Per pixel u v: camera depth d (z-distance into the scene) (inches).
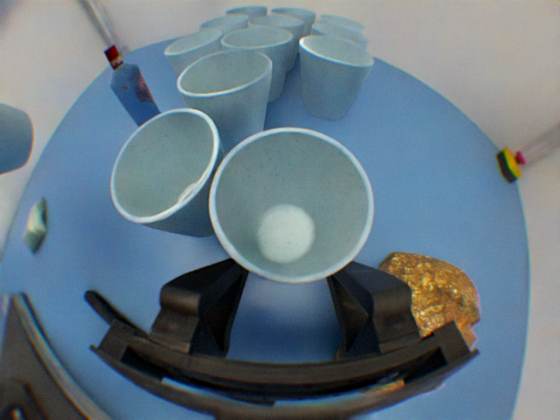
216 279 3.41
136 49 15.35
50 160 9.48
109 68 14.53
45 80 6.50
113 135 9.24
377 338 2.11
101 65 13.54
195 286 3.00
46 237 6.93
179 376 2.04
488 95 6.75
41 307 5.06
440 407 3.55
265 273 3.27
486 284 5.97
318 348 5.97
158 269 6.85
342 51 6.82
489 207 7.64
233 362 2.09
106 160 8.61
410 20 6.29
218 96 4.71
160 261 6.95
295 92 9.68
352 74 5.74
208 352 2.70
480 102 8.04
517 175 7.09
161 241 7.20
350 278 3.47
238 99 5.05
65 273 6.31
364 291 2.84
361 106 9.48
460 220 7.39
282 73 7.67
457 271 4.20
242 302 6.56
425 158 8.52
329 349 5.93
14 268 5.54
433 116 9.86
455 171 8.38
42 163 9.57
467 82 7.60
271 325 6.30
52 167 9.09
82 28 6.82
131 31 11.73
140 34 12.67
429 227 7.32
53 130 10.87
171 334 2.23
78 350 4.71
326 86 6.73
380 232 7.30
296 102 9.40
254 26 6.79
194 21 12.06
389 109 9.57
